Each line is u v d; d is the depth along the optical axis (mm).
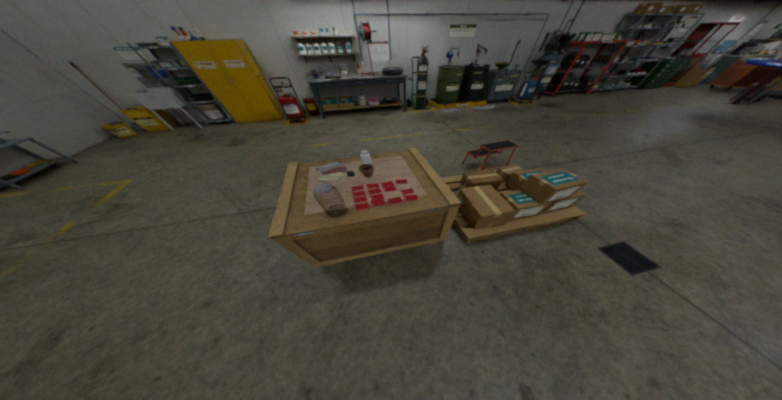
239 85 3692
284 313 1319
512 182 2112
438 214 1281
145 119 3744
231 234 1857
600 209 2040
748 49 5945
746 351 1126
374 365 1104
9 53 2848
